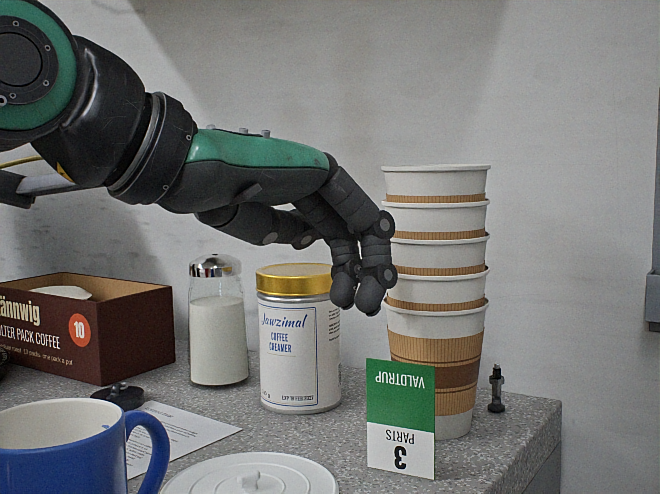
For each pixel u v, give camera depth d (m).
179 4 0.912
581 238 0.693
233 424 0.649
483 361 0.761
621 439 0.698
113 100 0.367
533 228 0.716
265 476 0.539
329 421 0.652
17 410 0.426
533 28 0.692
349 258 0.538
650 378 0.677
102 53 0.375
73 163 0.377
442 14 0.737
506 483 0.554
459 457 0.573
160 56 0.939
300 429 0.635
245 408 0.689
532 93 0.700
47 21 0.352
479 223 0.587
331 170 0.499
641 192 0.661
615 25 0.655
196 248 0.948
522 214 0.720
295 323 0.659
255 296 0.907
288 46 0.837
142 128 0.389
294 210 0.556
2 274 1.170
